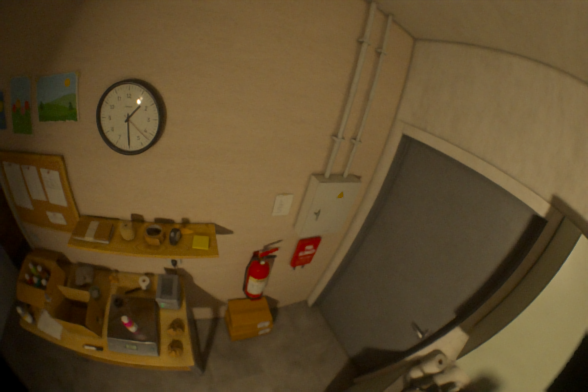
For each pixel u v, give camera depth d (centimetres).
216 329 135.8
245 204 100.3
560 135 22.8
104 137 55.2
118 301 63.2
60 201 53.3
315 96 88.7
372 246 135.8
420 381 46.9
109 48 45.6
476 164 65.5
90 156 57.7
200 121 74.1
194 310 130.5
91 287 62.6
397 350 87.1
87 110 50.5
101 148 59.3
